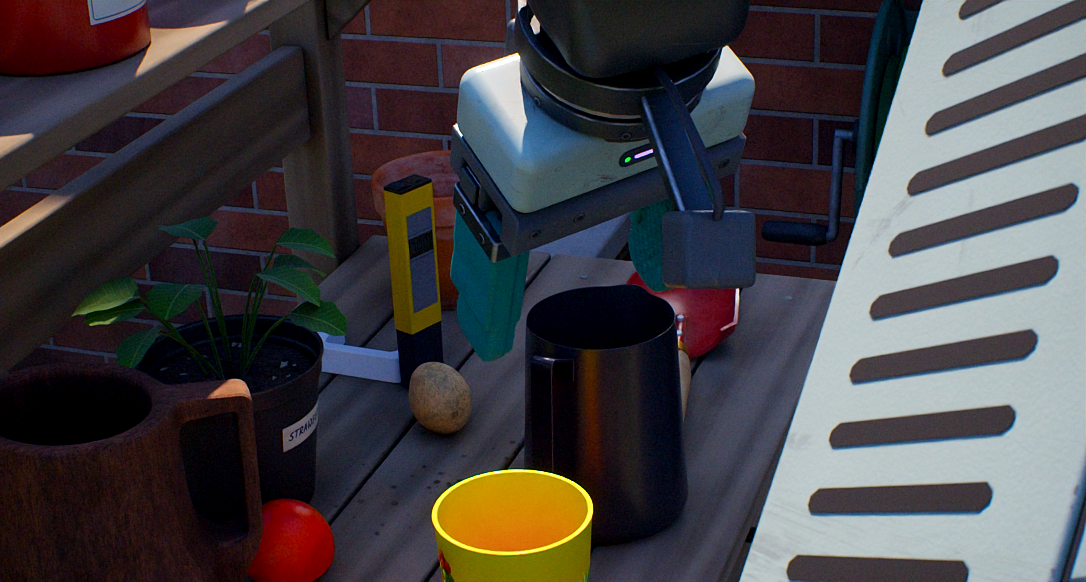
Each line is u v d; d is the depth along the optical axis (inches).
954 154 6.96
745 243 21.27
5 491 34.17
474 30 101.09
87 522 34.25
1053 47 6.54
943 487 6.02
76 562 34.44
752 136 97.95
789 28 94.64
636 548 42.30
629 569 41.49
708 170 21.03
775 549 7.03
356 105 105.78
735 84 23.88
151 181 48.11
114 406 37.42
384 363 50.58
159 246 48.87
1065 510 5.33
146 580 35.20
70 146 33.46
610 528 42.00
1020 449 5.68
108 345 120.25
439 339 50.27
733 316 51.39
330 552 41.18
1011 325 6.05
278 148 55.04
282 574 40.45
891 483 6.38
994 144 6.68
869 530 6.39
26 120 33.06
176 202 49.50
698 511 43.68
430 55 102.71
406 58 103.33
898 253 7.06
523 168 22.84
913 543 6.06
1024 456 5.64
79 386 37.25
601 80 22.10
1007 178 6.48
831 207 86.93
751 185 99.18
